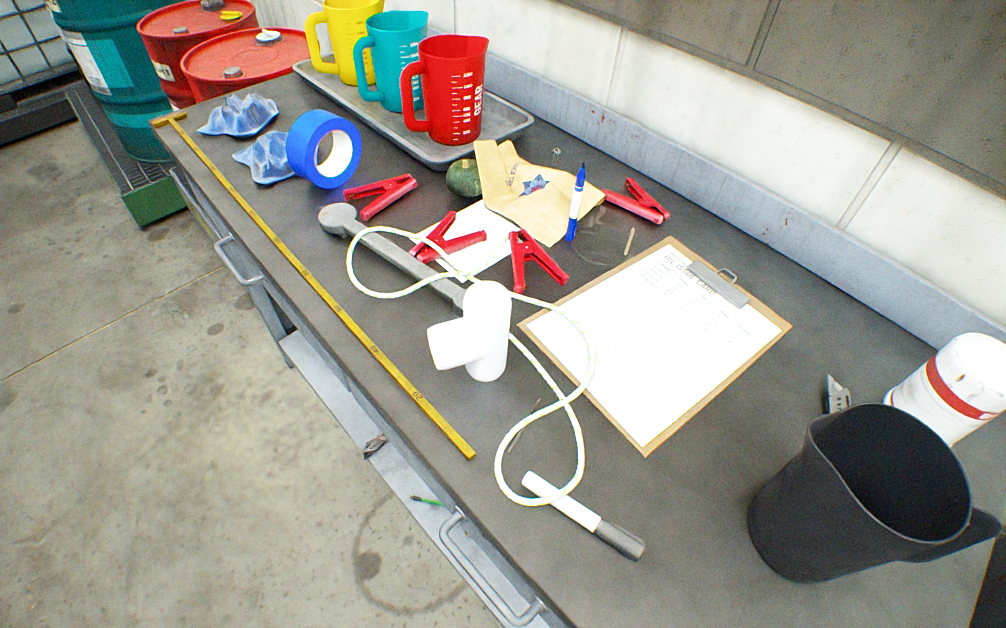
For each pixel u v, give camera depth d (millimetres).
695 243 753
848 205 649
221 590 1174
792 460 417
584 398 562
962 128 503
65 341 1647
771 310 662
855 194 634
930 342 633
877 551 332
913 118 537
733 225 788
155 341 1669
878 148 584
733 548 456
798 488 385
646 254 726
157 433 1443
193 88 1224
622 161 893
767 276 712
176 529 1263
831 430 409
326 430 1484
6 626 1066
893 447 396
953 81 488
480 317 478
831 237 673
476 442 521
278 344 1514
